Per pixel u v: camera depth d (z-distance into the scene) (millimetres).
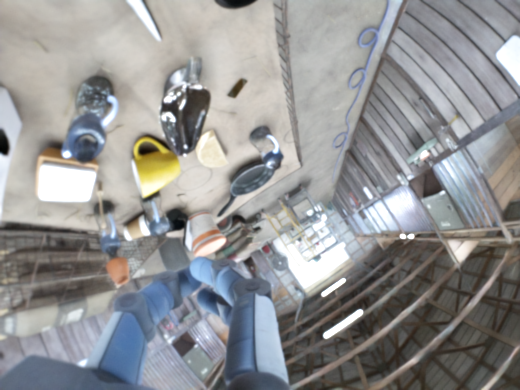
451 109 1235
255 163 601
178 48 135
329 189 6485
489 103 932
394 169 2676
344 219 9374
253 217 3714
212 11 121
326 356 5836
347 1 739
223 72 245
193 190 481
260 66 291
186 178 412
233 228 2368
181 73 176
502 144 3173
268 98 394
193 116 237
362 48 1272
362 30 1061
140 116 167
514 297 2737
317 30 889
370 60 1486
